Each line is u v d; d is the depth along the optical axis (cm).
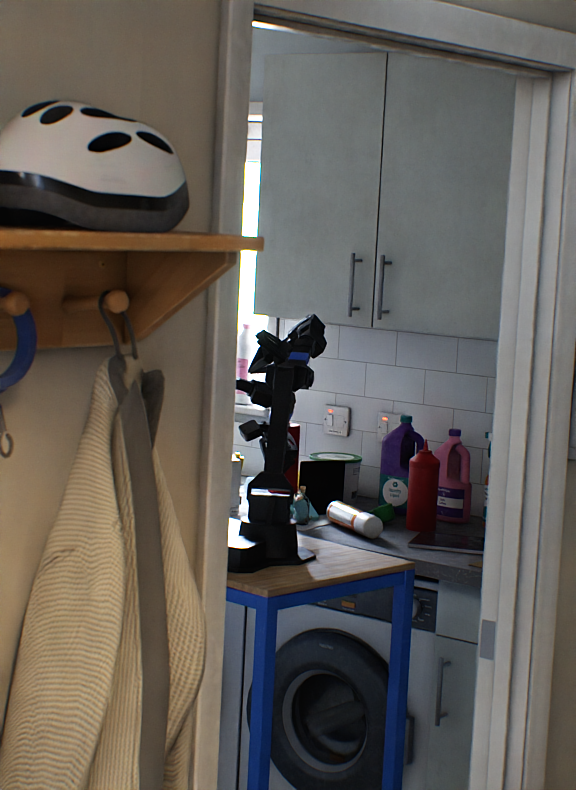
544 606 288.6
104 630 177.0
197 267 186.6
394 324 429.6
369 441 475.9
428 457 428.3
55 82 183.4
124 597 177.9
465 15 246.1
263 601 340.2
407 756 405.6
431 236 421.2
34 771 180.0
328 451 484.8
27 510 187.3
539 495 285.2
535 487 285.6
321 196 440.9
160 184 171.7
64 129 165.2
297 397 490.3
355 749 456.4
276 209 450.1
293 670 422.4
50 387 188.1
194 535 211.5
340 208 437.5
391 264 429.0
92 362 193.1
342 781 415.3
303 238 445.3
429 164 420.2
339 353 480.2
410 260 425.5
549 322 282.0
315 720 445.7
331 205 439.1
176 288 188.6
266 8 211.2
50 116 167.1
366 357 474.7
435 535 420.4
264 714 342.8
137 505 180.1
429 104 419.1
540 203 280.3
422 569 394.5
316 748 434.5
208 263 185.6
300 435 490.5
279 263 450.7
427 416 463.6
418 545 408.5
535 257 281.5
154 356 201.6
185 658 186.5
